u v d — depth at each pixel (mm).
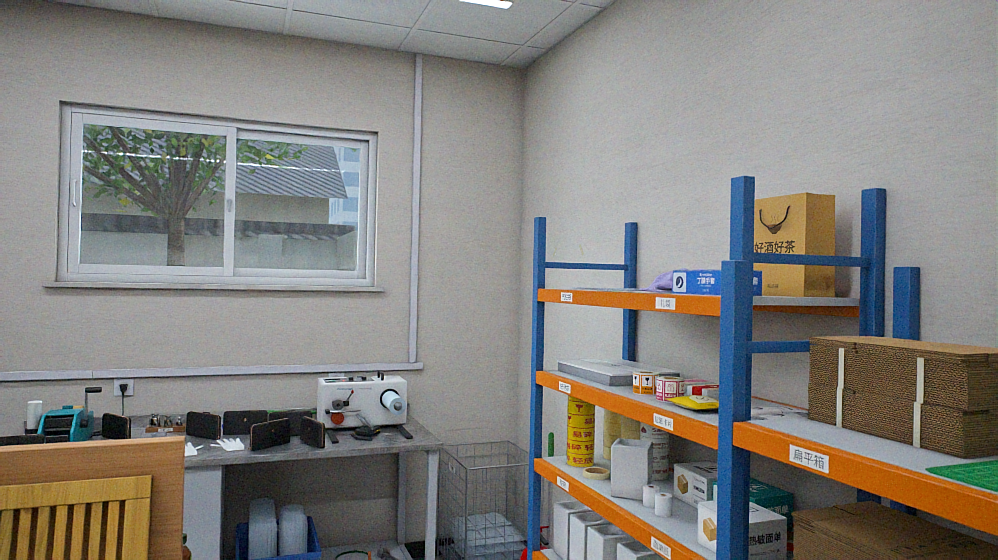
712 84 2356
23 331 3097
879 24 1735
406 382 3382
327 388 3243
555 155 3548
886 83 1712
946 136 1562
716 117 2332
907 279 1605
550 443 3230
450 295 3817
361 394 3300
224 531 3397
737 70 2237
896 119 1683
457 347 3831
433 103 3783
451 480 3817
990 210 1466
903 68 1668
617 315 2921
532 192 3823
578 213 3286
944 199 1563
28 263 3104
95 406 3198
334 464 3589
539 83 3765
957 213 1533
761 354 2104
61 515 1035
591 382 2336
